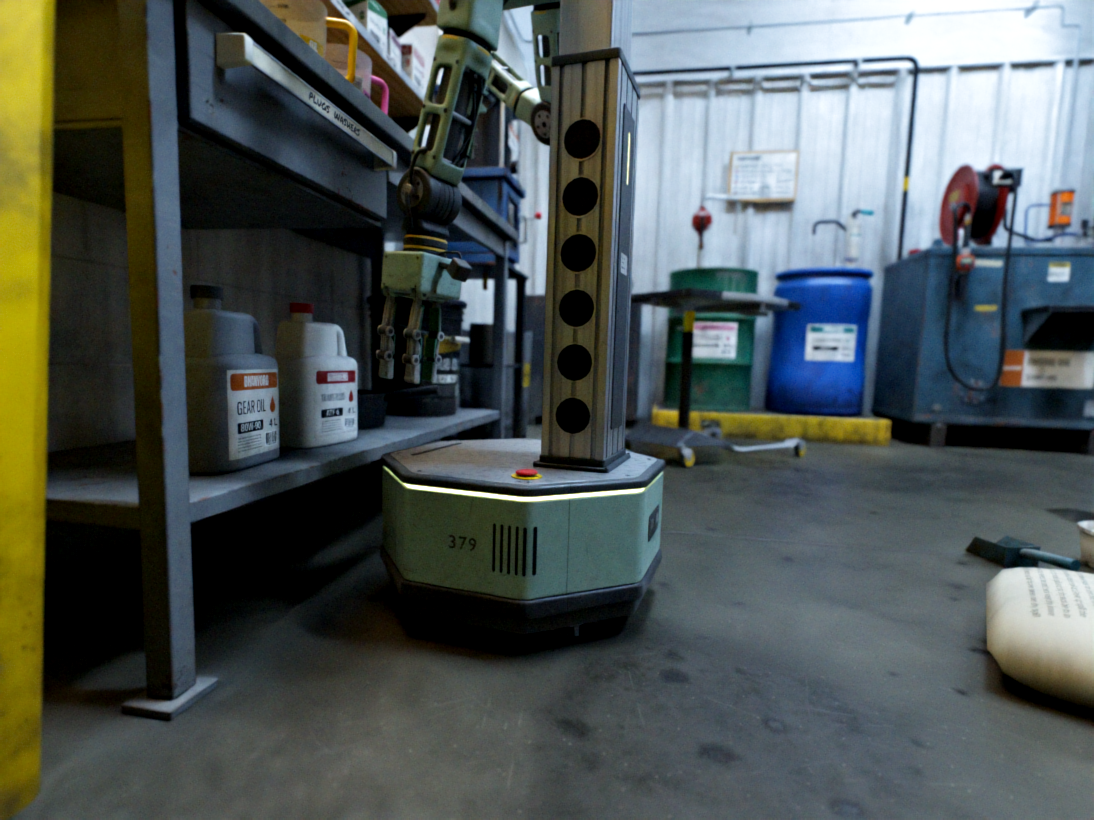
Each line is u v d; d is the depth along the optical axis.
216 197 1.042
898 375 3.722
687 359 2.754
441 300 0.885
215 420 0.911
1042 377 3.338
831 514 1.819
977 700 0.813
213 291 0.924
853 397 3.615
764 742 0.709
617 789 0.624
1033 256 3.292
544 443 1.015
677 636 0.977
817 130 4.112
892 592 1.198
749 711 0.772
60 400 1.149
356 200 1.107
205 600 1.062
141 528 0.719
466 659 0.883
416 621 1.004
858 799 0.620
